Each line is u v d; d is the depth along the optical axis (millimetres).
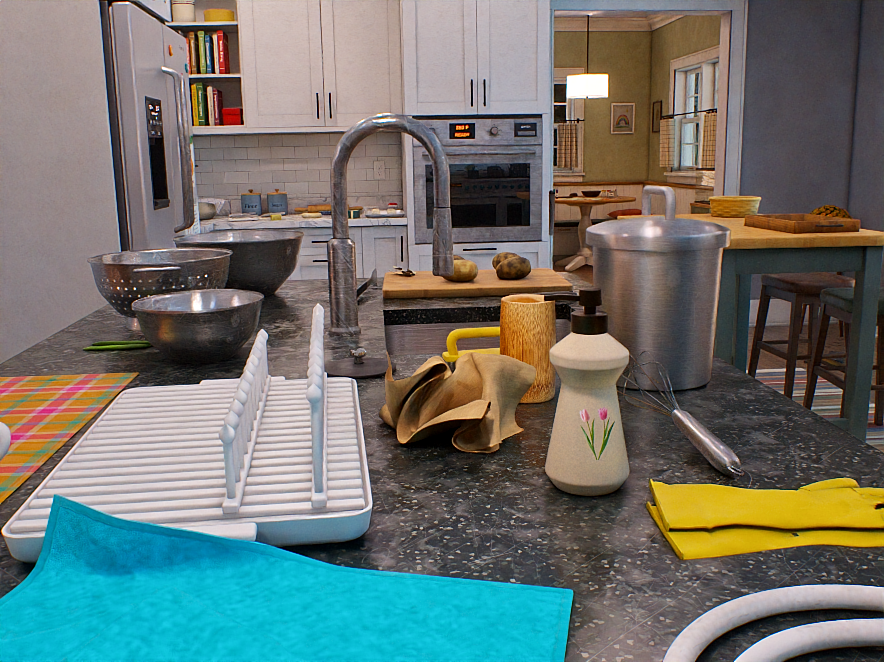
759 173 5634
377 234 4894
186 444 764
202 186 5349
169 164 3346
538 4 4687
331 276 1379
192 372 1155
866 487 687
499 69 4749
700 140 8286
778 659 461
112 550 570
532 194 4900
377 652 486
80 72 2830
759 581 562
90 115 2861
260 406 851
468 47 4704
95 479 682
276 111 4975
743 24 5410
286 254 1750
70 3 2784
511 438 861
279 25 4879
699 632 478
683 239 964
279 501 638
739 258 3004
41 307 2978
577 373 690
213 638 480
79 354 1277
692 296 993
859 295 3072
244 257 1690
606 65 9610
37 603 544
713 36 7865
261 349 888
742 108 5515
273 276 1747
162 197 3290
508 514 678
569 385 706
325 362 1199
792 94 5545
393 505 700
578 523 659
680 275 983
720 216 3879
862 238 2965
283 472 696
